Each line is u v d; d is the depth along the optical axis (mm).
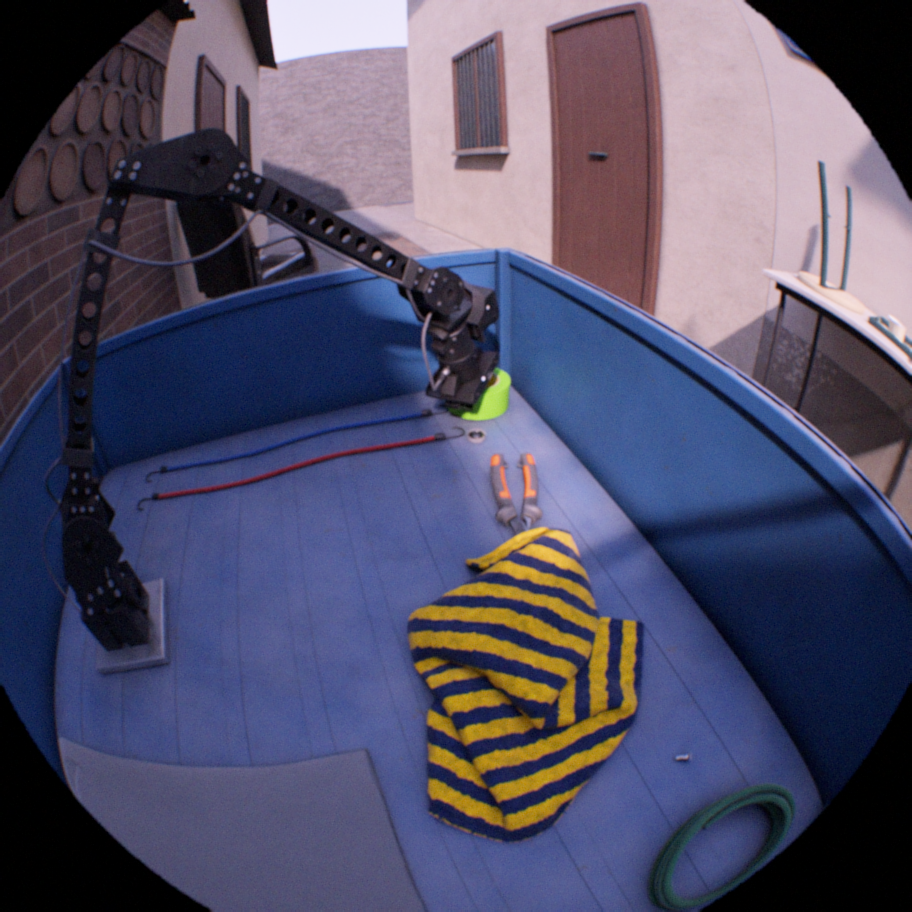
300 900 184
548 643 402
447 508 625
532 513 580
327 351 787
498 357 758
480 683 385
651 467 533
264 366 757
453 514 615
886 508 196
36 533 406
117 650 380
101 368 619
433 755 331
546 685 362
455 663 411
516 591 442
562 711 361
